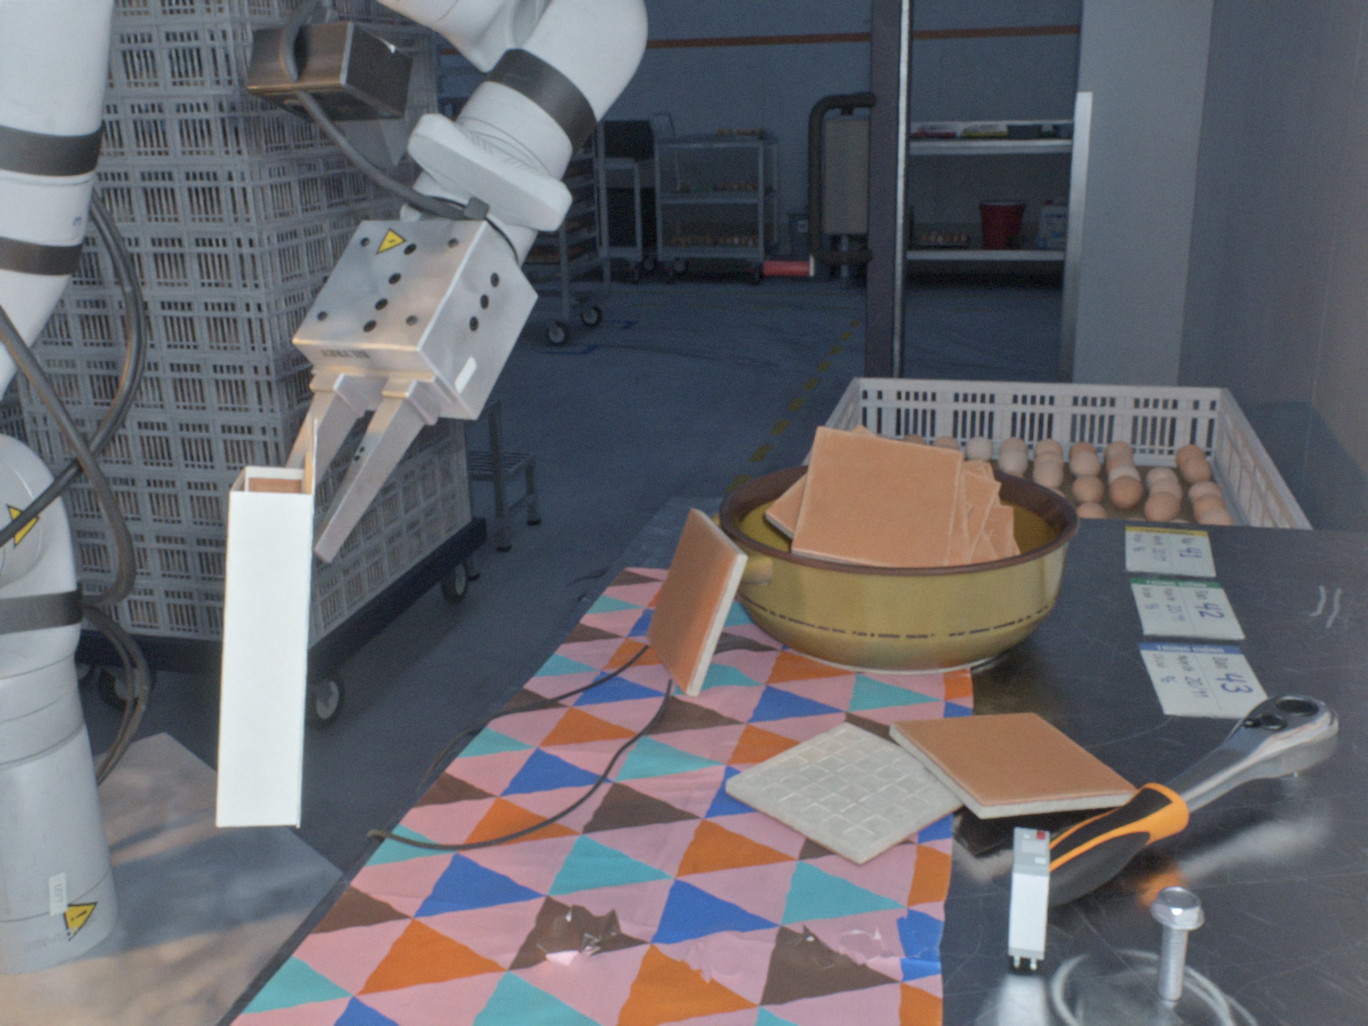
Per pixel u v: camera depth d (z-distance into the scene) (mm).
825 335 6732
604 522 3955
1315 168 2168
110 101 2322
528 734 807
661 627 910
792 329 6916
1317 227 2127
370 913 636
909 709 826
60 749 808
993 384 2054
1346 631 925
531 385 5786
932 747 736
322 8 663
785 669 886
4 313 657
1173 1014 556
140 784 1046
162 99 2297
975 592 824
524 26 809
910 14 2451
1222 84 3313
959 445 2099
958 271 8688
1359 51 1918
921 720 772
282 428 2702
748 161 8812
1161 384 3903
